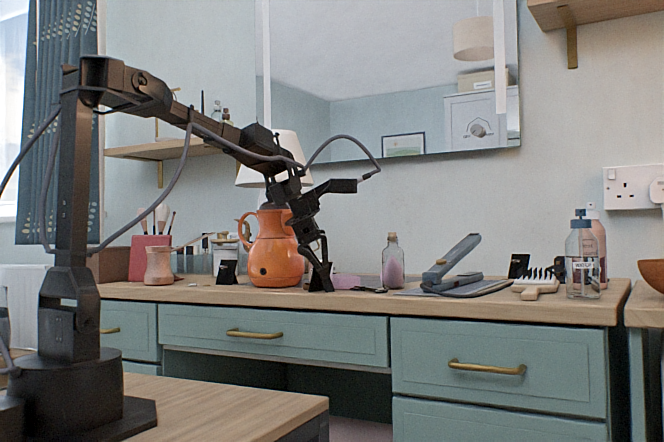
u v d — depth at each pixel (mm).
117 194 1919
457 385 857
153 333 1163
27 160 1860
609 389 777
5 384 1788
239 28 1681
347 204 1499
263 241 1104
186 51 1780
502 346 826
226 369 1340
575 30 1232
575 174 1233
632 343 763
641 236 1170
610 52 1203
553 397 792
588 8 1136
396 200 1432
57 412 645
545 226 1261
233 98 1687
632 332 764
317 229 966
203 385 881
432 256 1385
